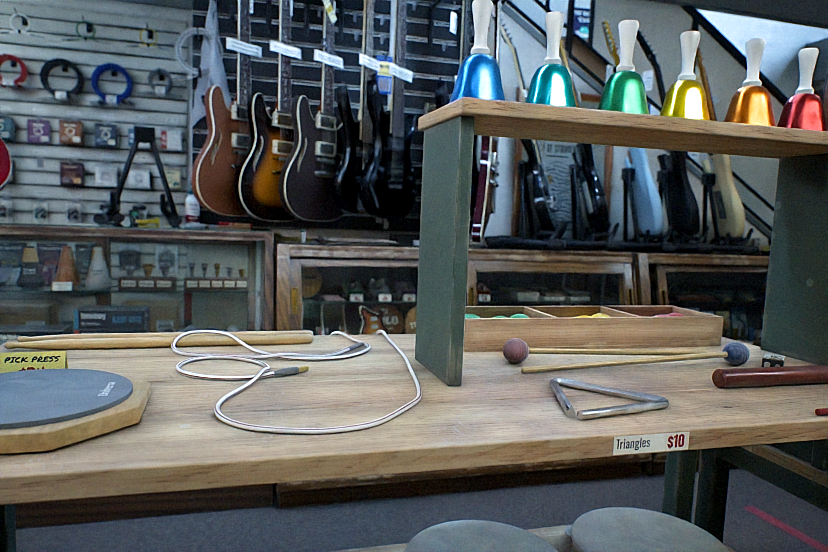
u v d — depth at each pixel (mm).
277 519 2113
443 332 752
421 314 839
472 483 2379
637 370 854
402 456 536
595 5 3142
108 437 536
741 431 635
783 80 4893
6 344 822
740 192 4898
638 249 2792
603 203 2585
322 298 2706
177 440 535
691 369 873
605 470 2539
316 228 2684
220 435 551
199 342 892
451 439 564
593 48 3160
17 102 3477
